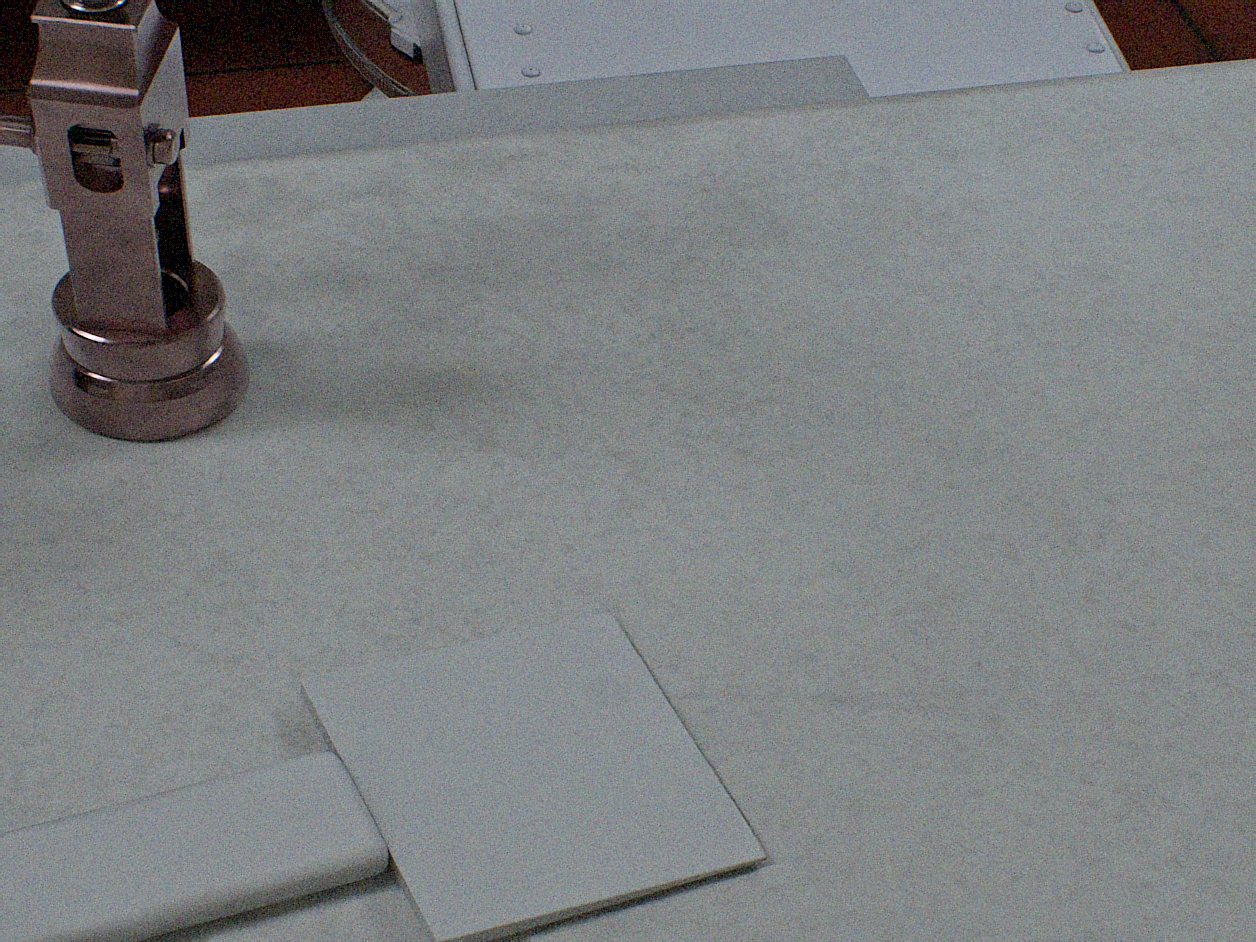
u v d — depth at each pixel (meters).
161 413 0.554
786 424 0.577
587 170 0.639
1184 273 0.623
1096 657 0.531
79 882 0.465
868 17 1.056
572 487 0.559
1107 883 0.490
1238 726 0.520
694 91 0.691
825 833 0.495
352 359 0.584
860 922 0.481
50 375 0.562
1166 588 0.547
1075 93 0.673
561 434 0.571
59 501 0.547
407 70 1.176
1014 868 0.491
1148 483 0.569
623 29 1.040
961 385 0.589
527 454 0.565
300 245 0.612
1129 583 0.547
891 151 0.651
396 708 0.504
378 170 0.634
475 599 0.534
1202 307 0.614
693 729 0.512
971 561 0.549
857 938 0.478
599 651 0.521
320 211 0.622
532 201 0.629
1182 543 0.557
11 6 1.997
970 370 0.593
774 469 0.566
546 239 0.619
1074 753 0.513
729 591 0.539
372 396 0.576
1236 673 0.530
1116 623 0.539
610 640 0.523
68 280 0.551
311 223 0.618
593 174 0.638
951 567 0.548
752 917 0.480
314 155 0.640
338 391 0.577
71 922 0.458
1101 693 0.524
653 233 0.623
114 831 0.473
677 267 0.614
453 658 0.515
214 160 0.659
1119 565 0.551
